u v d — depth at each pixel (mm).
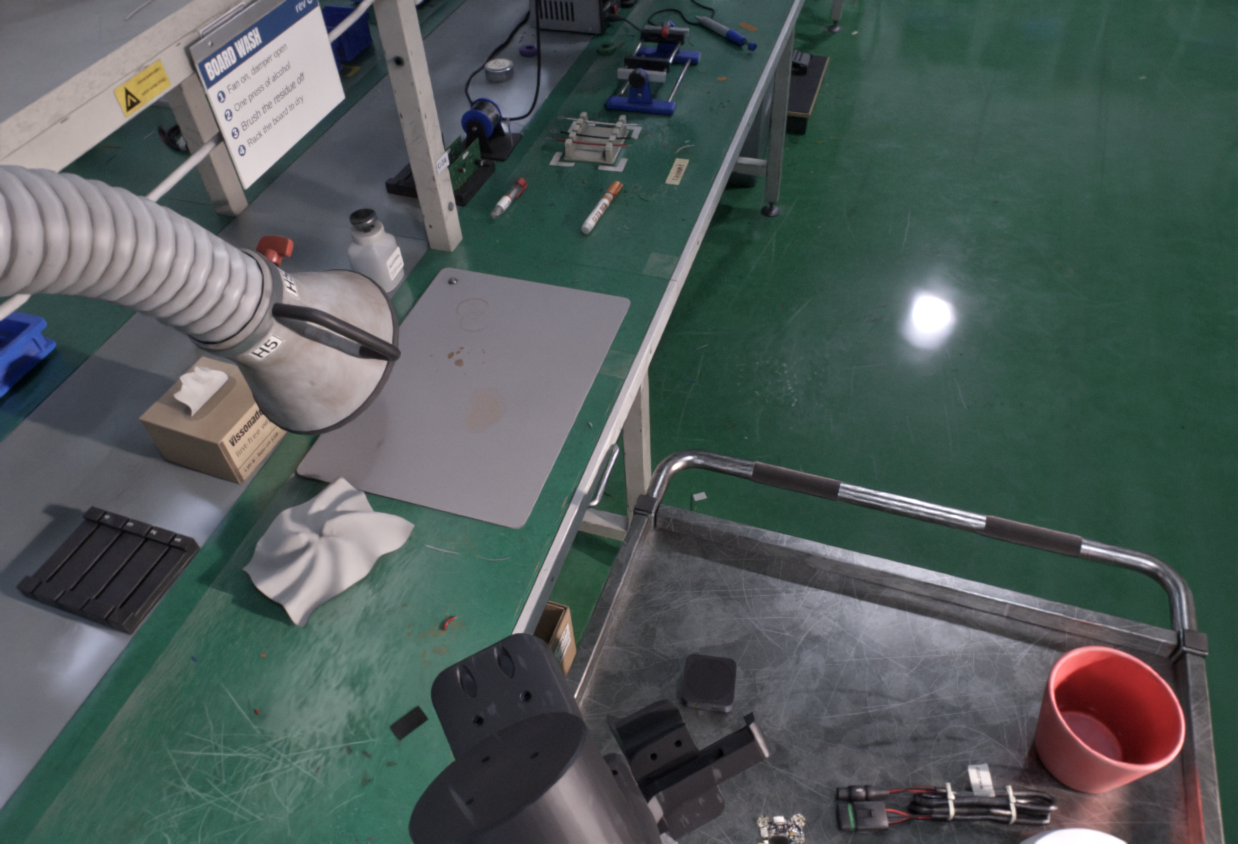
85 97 705
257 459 1082
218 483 1068
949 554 1902
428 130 1229
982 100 3257
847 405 2216
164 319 701
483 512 1019
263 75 887
